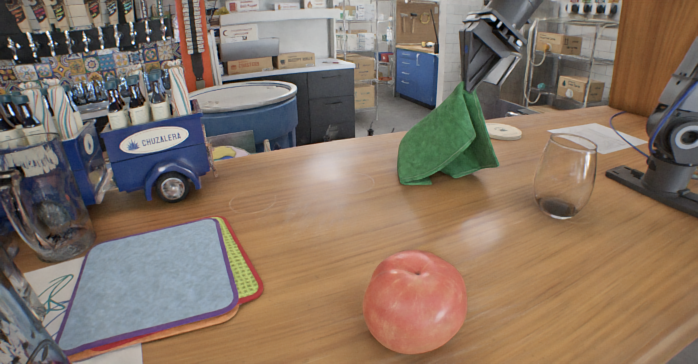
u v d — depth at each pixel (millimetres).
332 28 3318
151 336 262
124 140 428
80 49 1867
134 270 334
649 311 270
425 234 412
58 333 253
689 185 503
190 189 529
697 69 376
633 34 894
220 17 2713
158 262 349
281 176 567
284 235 415
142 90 480
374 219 446
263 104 1413
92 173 444
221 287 319
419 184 531
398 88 5639
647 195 472
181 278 328
